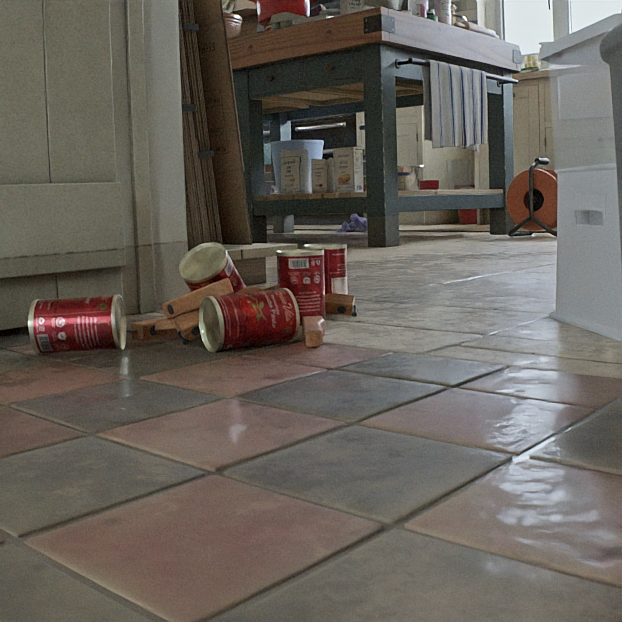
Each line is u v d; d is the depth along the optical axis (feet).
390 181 10.099
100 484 1.801
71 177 4.199
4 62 3.864
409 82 10.812
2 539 1.498
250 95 11.425
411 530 1.519
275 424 2.260
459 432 2.118
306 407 2.438
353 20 9.894
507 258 7.816
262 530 1.525
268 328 3.414
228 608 1.233
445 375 2.801
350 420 2.287
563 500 1.610
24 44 3.936
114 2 4.418
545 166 15.409
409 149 17.346
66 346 3.382
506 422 2.195
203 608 1.226
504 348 3.245
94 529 1.547
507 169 12.332
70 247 4.156
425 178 17.252
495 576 1.291
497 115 12.253
